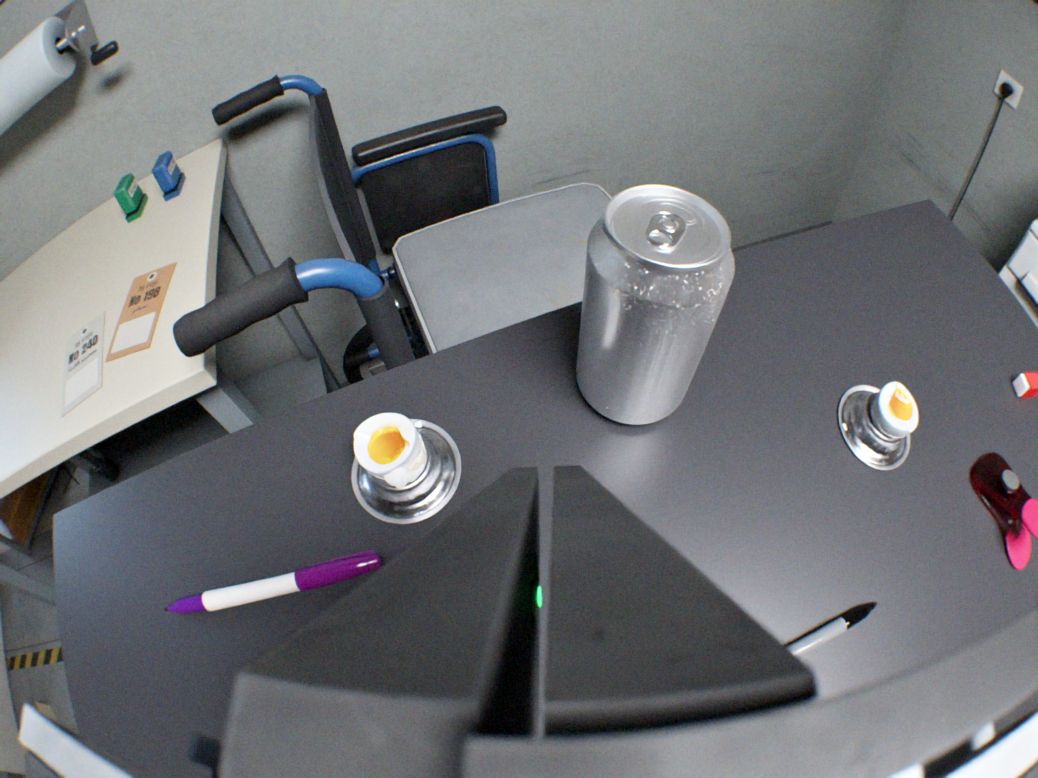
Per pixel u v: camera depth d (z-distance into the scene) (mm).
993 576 206
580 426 284
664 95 900
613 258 193
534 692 77
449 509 262
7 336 448
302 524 259
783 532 244
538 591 103
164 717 194
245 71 561
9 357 424
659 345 212
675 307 190
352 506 264
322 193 436
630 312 201
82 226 560
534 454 277
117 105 479
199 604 223
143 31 411
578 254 779
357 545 253
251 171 707
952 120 851
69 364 401
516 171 947
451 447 280
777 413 282
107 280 470
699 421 282
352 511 263
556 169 979
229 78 556
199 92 547
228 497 268
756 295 331
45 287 490
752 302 328
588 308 227
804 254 354
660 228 192
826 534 241
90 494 907
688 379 250
